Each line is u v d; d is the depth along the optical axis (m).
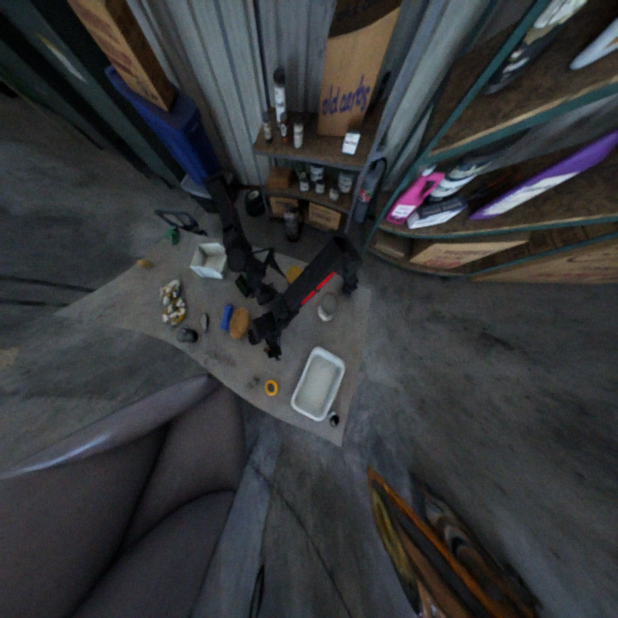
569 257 1.267
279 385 0.603
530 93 0.829
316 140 1.046
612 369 1.287
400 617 1.000
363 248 1.627
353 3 0.893
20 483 0.726
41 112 2.501
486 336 1.340
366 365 1.331
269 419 1.260
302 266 0.751
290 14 1.149
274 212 1.814
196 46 1.478
